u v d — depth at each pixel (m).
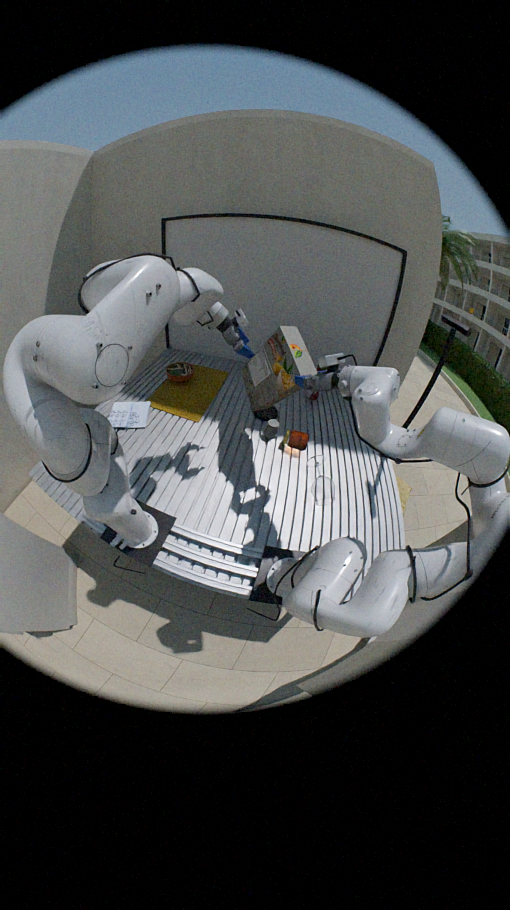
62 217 1.037
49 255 1.101
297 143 0.572
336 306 0.997
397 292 0.766
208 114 0.554
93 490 0.249
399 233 0.650
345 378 0.382
